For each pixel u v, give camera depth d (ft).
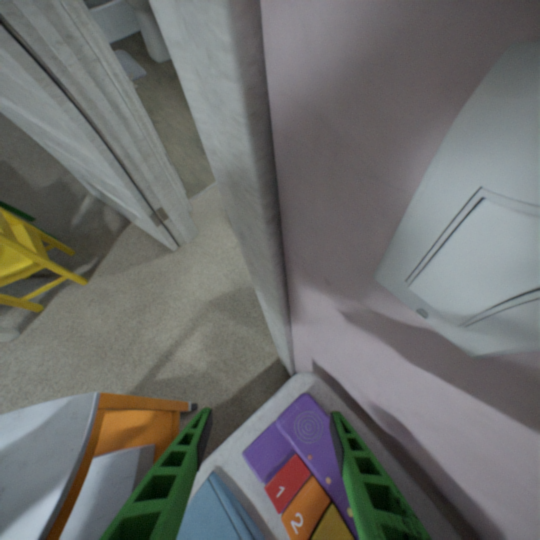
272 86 0.445
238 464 1.545
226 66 0.411
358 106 0.345
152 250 5.285
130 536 0.350
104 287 5.018
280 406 1.662
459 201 0.302
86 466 1.929
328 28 0.318
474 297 0.364
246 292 4.691
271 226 0.757
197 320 4.550
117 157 3.421
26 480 1.858
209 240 5.260
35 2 2.553
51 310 4.908
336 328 1.015
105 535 0.337
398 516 0.351
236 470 1.533
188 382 4.117
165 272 5.032
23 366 4.497
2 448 1.952
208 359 4.243
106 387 4.197
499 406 0.541
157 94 7.744
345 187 0.468
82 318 4.775
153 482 0.390
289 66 0.390
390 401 1.077
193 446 0.438
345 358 1.191
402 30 0.270
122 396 2.310
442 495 1.436
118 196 4.522
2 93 3.774
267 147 0.548
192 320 4.559
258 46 0.400
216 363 4.204
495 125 0.244
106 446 3.194
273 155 0.575
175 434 3.209
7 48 2.558
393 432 1.394
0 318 4.931
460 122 0.258
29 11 2.528
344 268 0.660
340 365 1.350
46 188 6.373
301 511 1.331
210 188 5.866
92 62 2.785
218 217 5.493
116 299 4.879
